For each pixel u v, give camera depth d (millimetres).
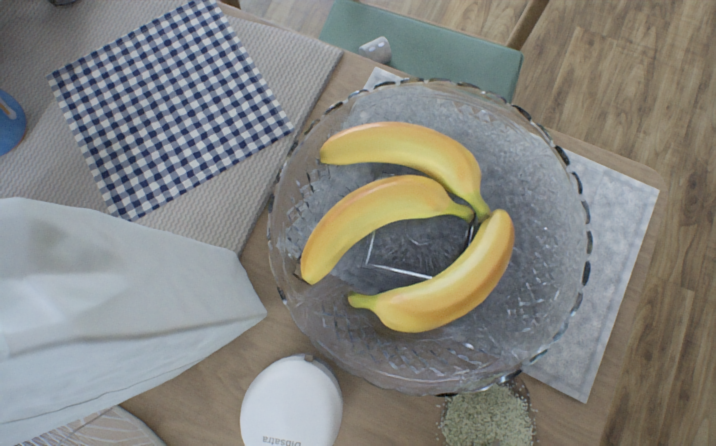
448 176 284
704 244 1013
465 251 286
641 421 921
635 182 322
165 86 348
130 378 179
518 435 278
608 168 325
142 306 150
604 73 1125
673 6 1172
